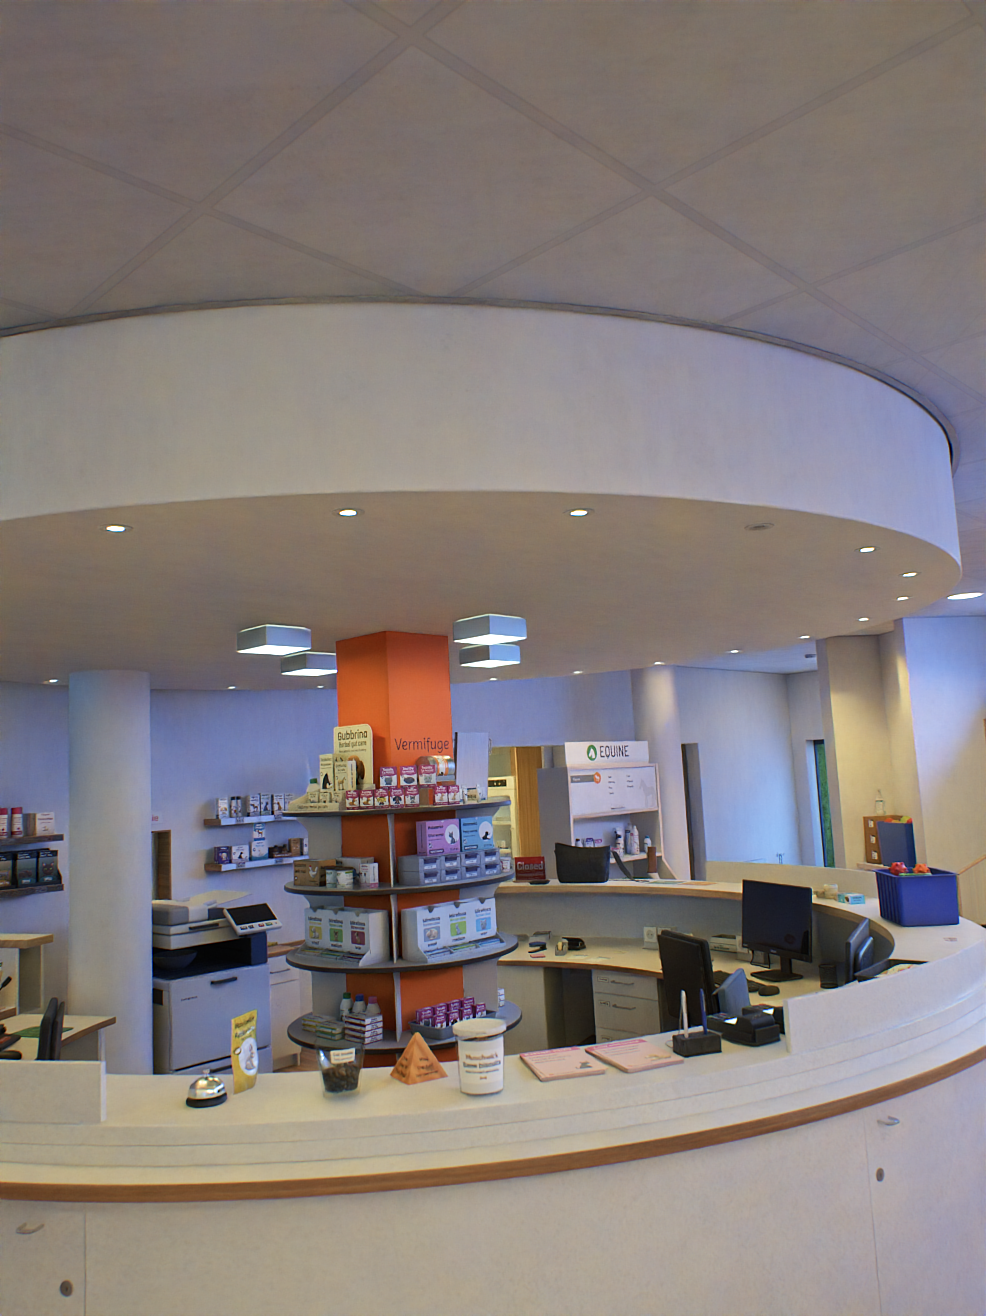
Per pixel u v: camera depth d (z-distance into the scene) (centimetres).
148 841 527.3
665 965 505.1
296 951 428.6
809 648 982.7
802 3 146.9
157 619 377.9
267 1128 208.2
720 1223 222.3
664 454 244.5
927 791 781.2
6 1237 213.4
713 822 1097.9
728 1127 215.0
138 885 516.2
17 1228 209.8
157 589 322.7
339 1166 203.2
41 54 149.4
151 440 228.6
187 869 658.3
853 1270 236.8
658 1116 220.6
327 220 197.0
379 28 147.6
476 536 273.5
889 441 294.9
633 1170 217.2
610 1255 213.5
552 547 291.3
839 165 187.3
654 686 893.8
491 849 433.0
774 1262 226.5
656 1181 218.5
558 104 166.3
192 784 667.9
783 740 1226.6
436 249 209.8
